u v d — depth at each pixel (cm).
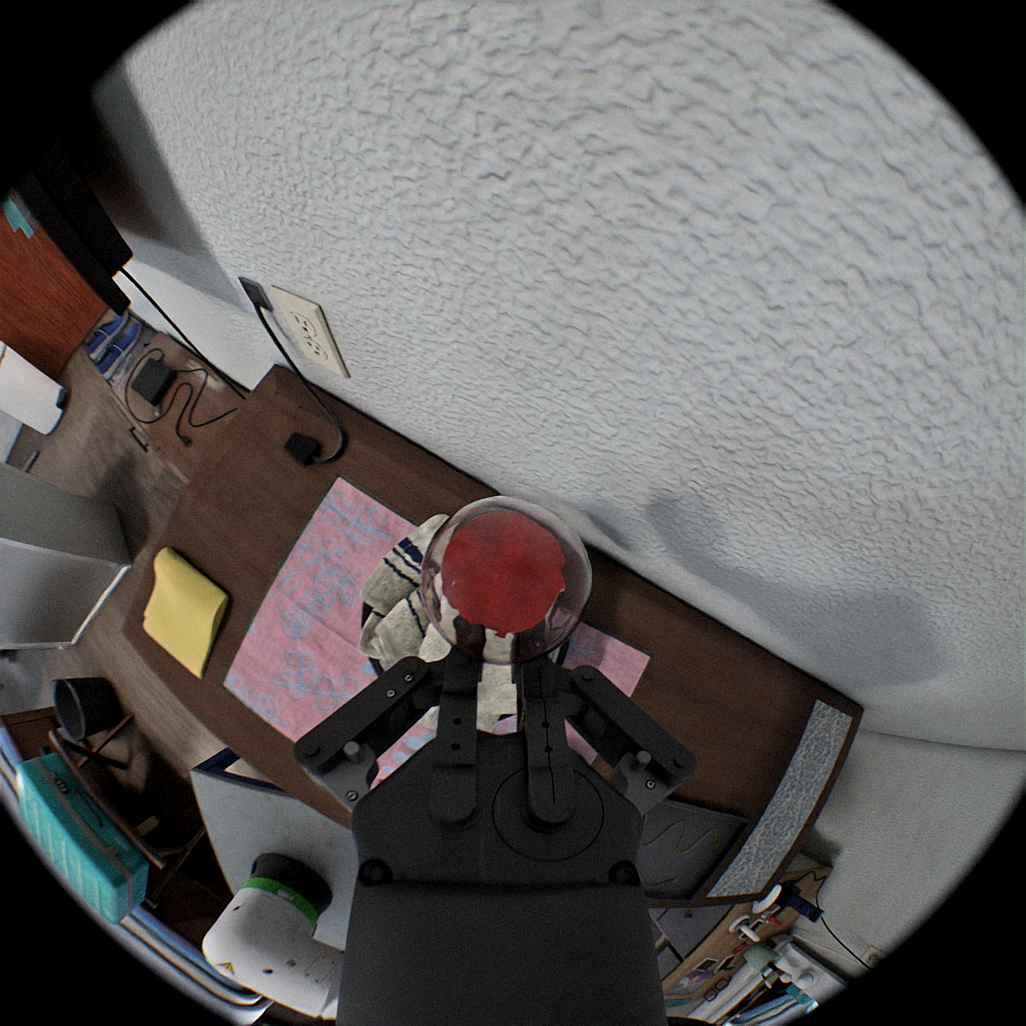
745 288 9.1
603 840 6.5
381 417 41.3
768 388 11.9
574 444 24.8
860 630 22.3
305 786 29.8
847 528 14.8
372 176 11.2
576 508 35.1
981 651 10.5
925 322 5.0
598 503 31.3
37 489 52.5
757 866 31.8
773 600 28.3
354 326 24.7
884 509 11.8
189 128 7.9
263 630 34.1
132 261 33.8
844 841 43.1
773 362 10.8
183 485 112.5
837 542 16.3
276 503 38.2
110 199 15.8
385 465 41.4
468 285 15.9
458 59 5.4
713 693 40.0
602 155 7.5
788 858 32.3
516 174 9.4
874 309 6.3
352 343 27.5
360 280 19.1
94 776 57.6
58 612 64.3
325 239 16.4
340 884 32.2
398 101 7.3
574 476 29.2
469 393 25.9
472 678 11.7
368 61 5.5
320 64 5.5
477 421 29.4
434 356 23.6
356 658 35.3
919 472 8.9
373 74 6.1
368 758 8.8
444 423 33.3
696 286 10.2
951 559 9.7
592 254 11.3
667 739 9.5
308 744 8.0
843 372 8.9
